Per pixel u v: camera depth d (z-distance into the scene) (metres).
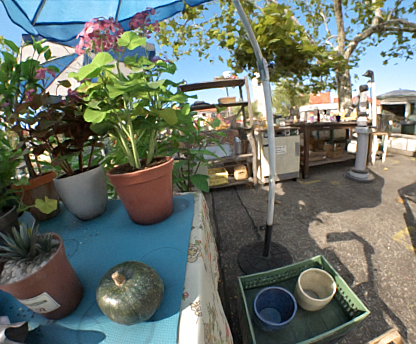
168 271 0.175
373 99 1.145
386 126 1.842
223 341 0.137
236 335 0.458
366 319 0.295
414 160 1.492
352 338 0.261
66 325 0.087
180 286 0.150
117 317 0.087
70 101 0.299
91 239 0.249
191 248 0.217
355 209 1.045
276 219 1.290
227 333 0.162
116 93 0.171
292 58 2.529
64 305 0.097
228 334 0.165
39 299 0.077
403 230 0.578
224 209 1.654
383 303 0.307
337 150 1.934
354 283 0.480
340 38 2.379
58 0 0.343
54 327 0.081
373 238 0.674
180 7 0.933
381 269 0.456
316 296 0.388
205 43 4.145
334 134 2.592
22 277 0.075
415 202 0.725
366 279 0.460
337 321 0.268
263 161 1.920
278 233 1.103
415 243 0.442
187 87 1.805
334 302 0.335
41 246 0.111
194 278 0.162
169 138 0.532
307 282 0.438
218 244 1.134
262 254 0.878
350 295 0.281
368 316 0.300
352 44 2.360
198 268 0.177
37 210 0.301
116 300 0.094
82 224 0.305
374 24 1.706
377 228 0.731
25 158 0.296
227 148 1.932
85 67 0.143
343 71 2.807
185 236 0.245
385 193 1.058
